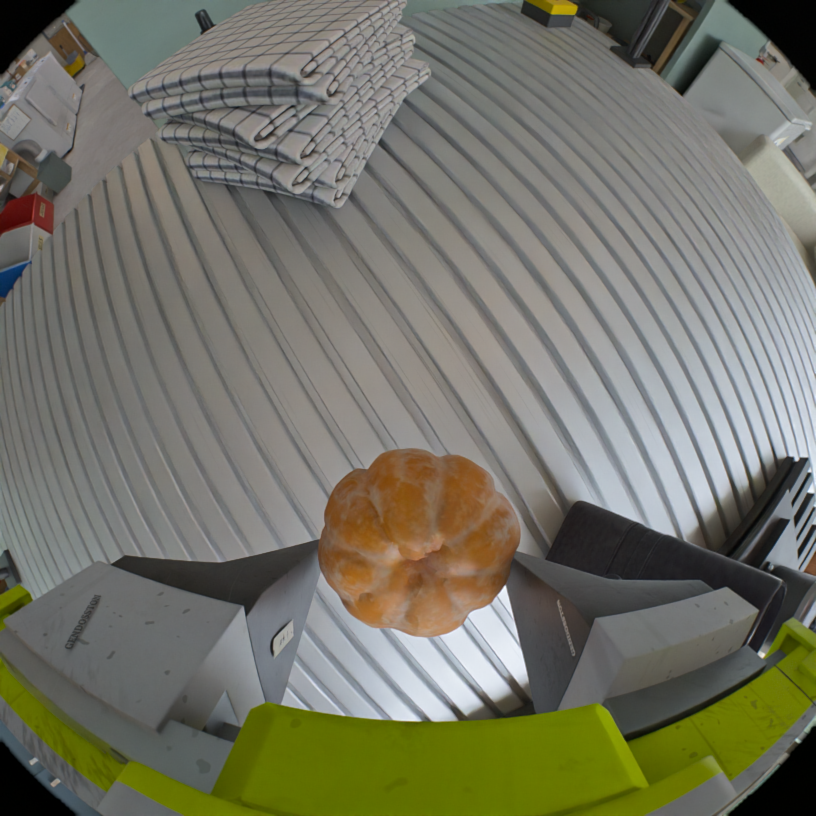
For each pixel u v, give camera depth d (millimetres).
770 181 677
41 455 277
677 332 267
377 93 230
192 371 276
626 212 276
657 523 256
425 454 90
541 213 277
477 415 267
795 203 632
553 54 295
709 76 661
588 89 290
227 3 272
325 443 269
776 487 236
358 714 251
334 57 150
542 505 261
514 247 282
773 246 270
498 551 79
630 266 272
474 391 268
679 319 274
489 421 267
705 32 426
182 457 271
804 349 259
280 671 60
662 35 820
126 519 276
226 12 292
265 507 267
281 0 174
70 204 1306
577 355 268
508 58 298
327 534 87
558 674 53
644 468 260
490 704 260
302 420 270
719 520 253
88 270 290
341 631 260
